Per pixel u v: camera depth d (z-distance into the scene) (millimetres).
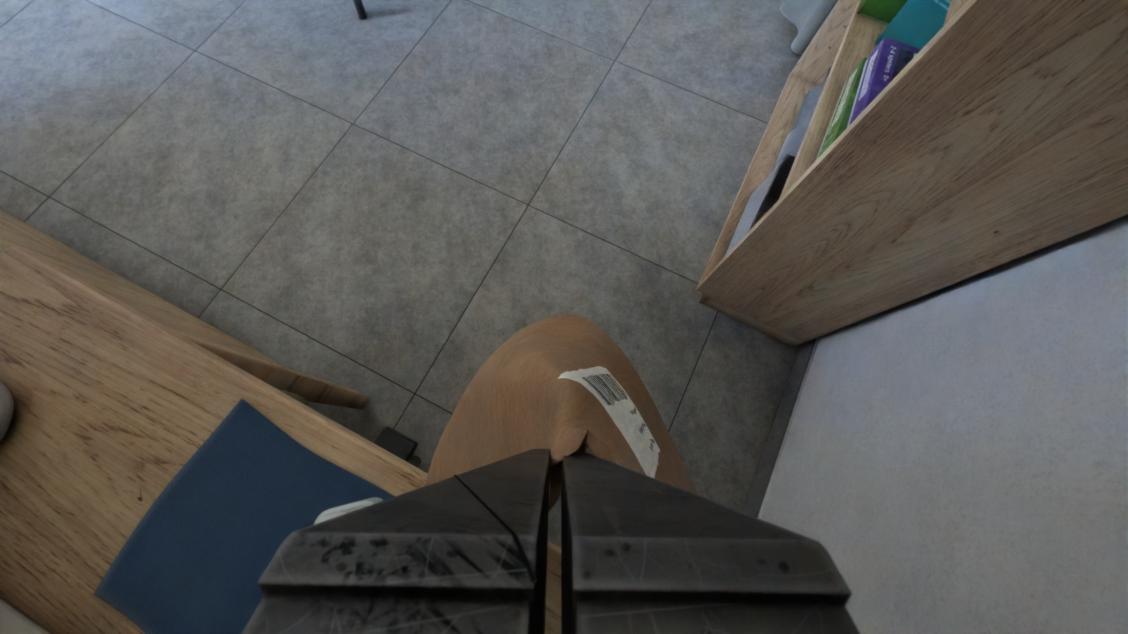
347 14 1448
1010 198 531
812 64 1263
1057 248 572
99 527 321
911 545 572
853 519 690
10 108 1306
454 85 1371
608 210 1250
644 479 78
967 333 647
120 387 352
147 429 343
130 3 1441
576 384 149
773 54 1440
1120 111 410
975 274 657
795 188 674
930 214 603
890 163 564
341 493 331
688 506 58
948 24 421
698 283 1189
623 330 1144
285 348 1108
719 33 1462
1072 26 376
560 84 1382
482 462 212
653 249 1216
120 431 342
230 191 1239
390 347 1116
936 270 686
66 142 1275
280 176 1258
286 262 1179
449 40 1425
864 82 748
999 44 409
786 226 757
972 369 610
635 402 231
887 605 565
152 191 1234
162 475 333
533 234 1221
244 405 349
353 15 1448
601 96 1372
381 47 1410
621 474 84
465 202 1247
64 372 354
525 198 1255
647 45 1439
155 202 1223
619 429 147
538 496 62
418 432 1055
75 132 1286
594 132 1330
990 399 562
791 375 1102
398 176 1267
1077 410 461
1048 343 524
